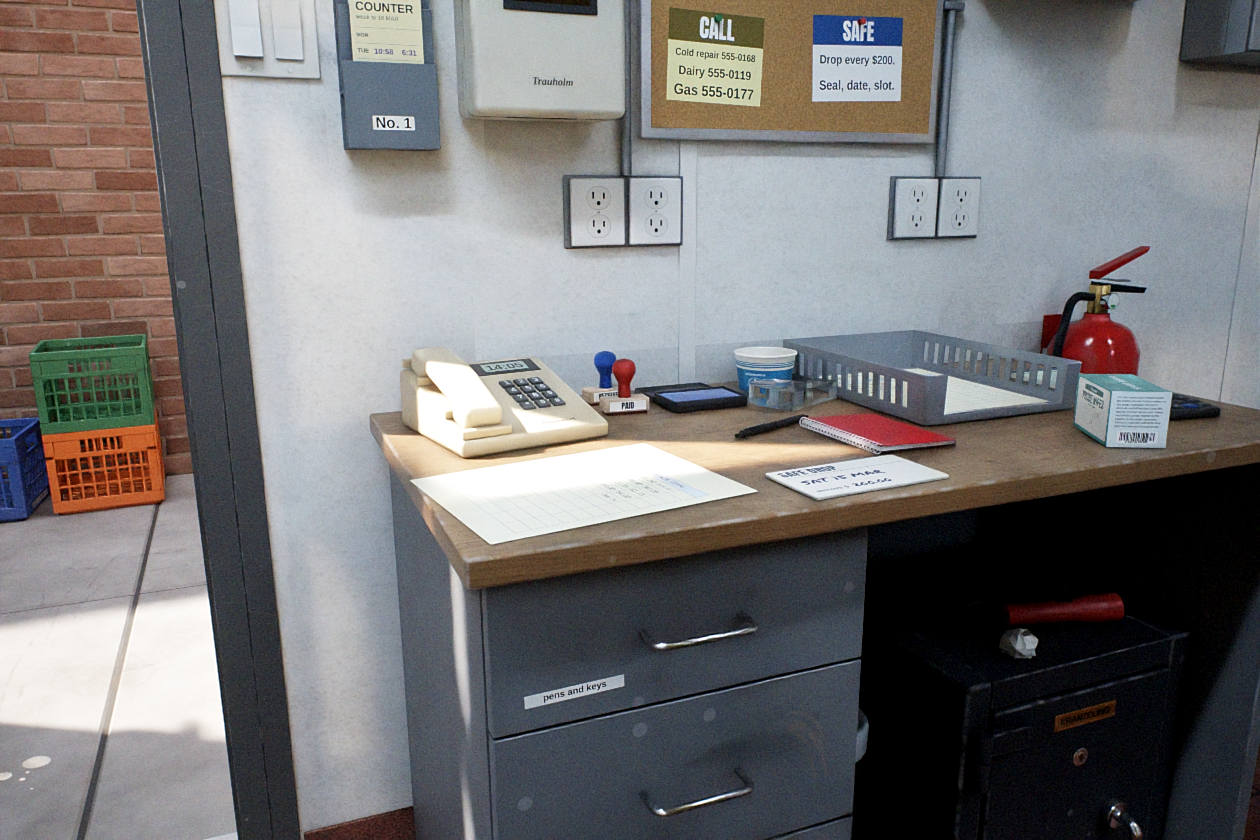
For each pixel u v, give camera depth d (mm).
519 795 851
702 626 888
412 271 1260
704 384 1414
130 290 3432
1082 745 1286
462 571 769
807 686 953
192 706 1965
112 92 3279
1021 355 1348
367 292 1243
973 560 1602
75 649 2218
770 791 964
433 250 1264
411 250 1253
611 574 838
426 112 1172
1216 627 1307
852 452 1065
